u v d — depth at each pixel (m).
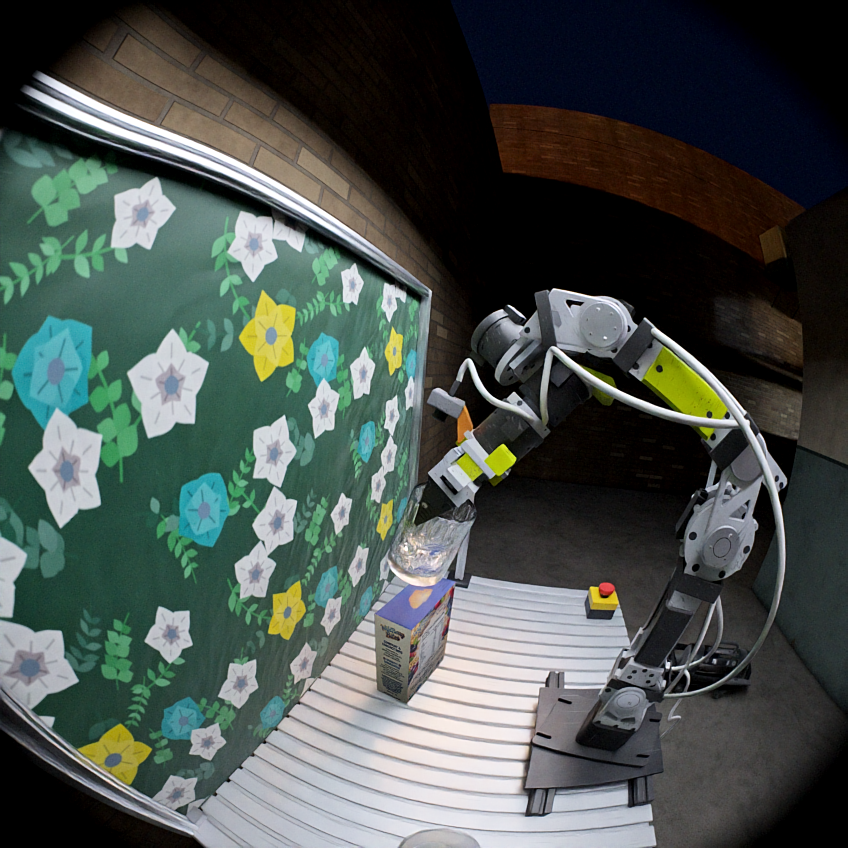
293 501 0.404
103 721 0.069
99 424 0.146
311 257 0.363
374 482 0.651
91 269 0.107
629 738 0.263
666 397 0.244
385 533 0.739
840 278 0.540
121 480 0.168
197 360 0.238
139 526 0.184
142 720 0.110
